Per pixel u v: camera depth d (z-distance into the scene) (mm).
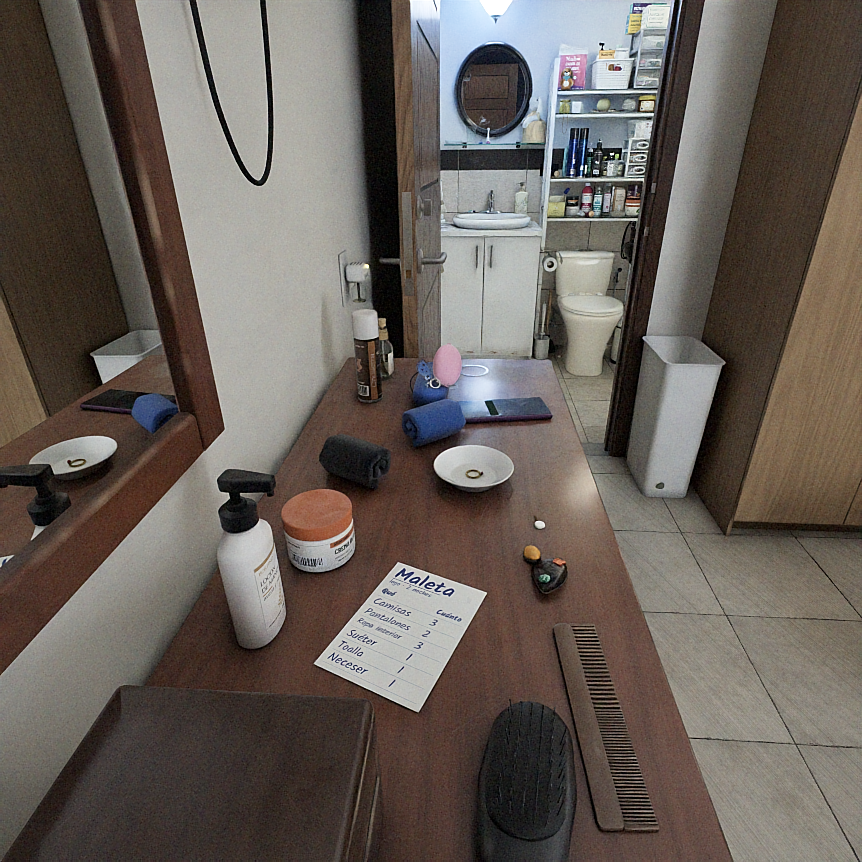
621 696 446
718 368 1911
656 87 2989
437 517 667
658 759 400
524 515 669
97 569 430
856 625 1591
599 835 356
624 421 2394
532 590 555
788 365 1640
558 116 3103
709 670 1458
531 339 3430
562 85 3067
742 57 1782
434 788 383
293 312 888
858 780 1200
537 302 3591
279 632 509
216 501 631
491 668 471
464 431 873
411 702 442
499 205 3531
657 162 1935
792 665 1469
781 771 1219
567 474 753
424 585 561
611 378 3337
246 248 699
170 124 518
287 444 874
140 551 486
